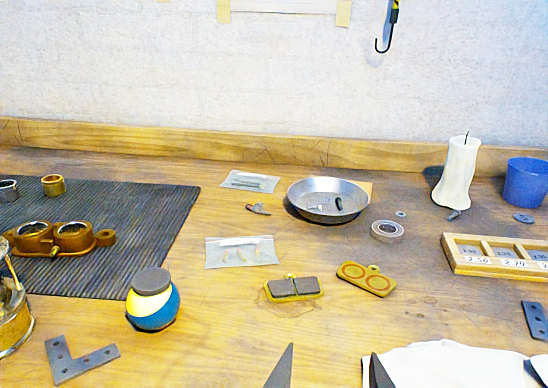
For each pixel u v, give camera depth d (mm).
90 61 853
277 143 861
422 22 751
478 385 408
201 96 857
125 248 607
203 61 825
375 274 557
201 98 859
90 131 900
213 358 446
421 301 528
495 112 804
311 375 430
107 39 830
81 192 751
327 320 496
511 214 716
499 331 488
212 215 697
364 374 424
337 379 427
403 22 754
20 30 843
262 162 884
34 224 607
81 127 898
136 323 456
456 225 683
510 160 751
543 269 560
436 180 825
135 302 451
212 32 800
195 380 423
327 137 853
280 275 565
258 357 448
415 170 852
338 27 770
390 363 437
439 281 562
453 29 750
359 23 763
